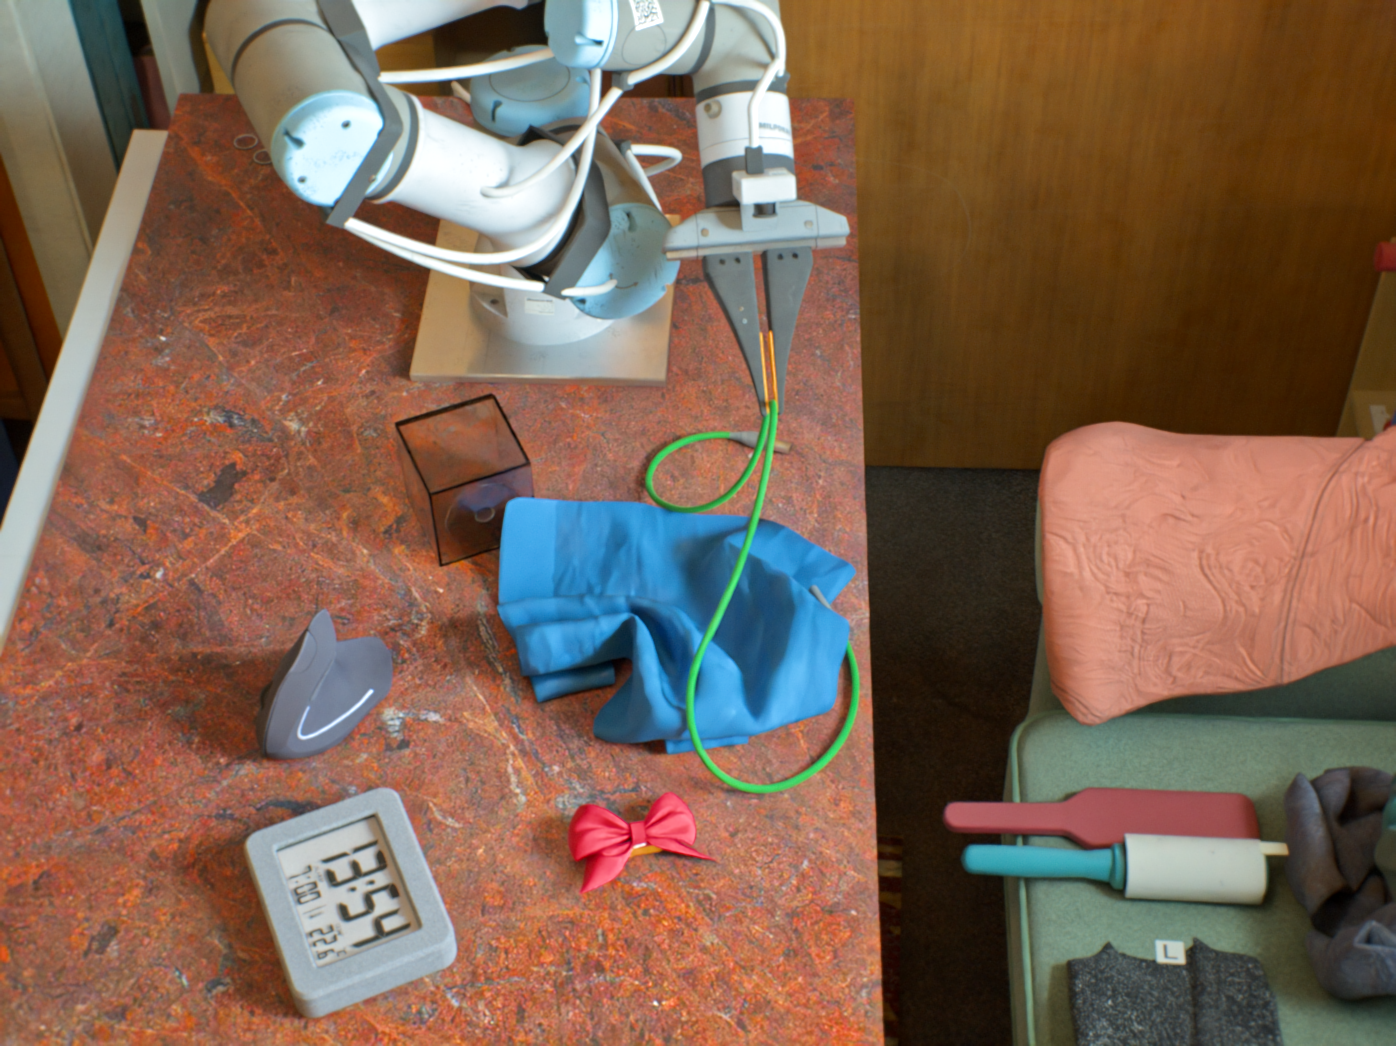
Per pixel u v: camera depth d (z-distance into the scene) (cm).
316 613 155.5
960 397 254.2
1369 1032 163.2
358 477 164.7
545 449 166.3
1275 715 188.6
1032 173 230.5
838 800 143.6
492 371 171.0
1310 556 171.0
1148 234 235.6
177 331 176.2
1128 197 232.2
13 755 147.6
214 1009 134.2
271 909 135.6
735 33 147.1
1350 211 232.2
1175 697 187.7
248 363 173.5
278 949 133.9
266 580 157.8
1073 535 171.4
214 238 184.0
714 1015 133.0
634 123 193.9
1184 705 188.4
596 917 137.8
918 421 257.3
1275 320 243.5
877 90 223.9
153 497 163.6
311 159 138.3
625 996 134.0
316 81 138.7
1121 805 175.5
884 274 241.3
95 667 152.6
